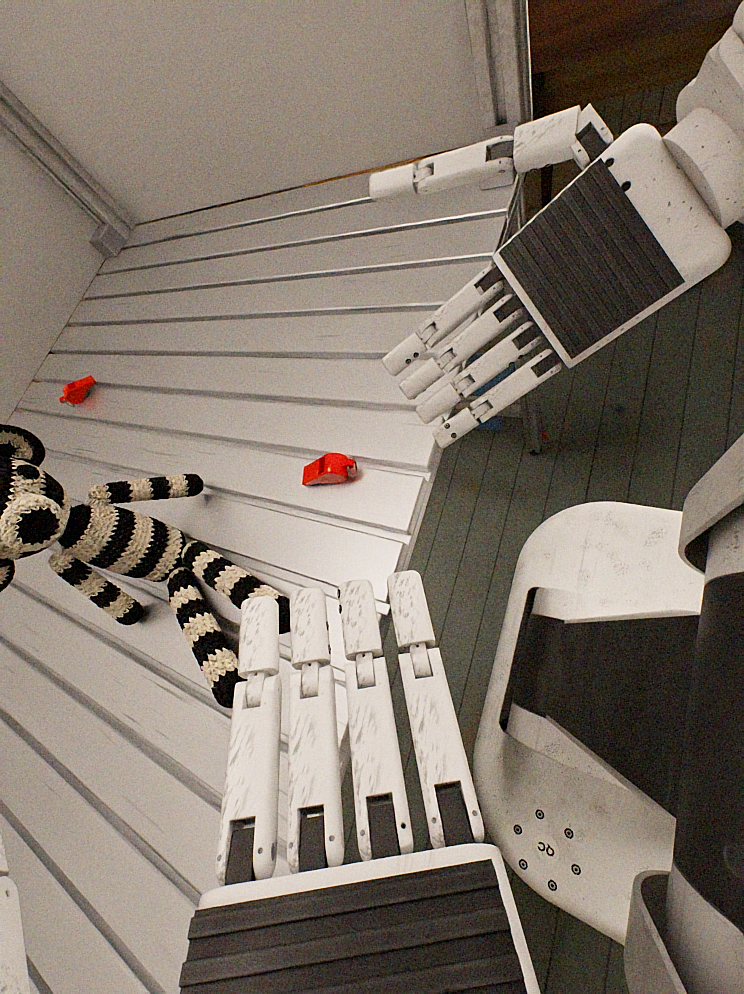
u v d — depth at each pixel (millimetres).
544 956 729
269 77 482
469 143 479
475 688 924
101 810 359
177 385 539
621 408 1020
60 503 330
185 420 505
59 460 588
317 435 412
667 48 896
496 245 410
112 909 318
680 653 222
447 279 419
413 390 273
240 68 482
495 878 94
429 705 134
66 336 730
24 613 493
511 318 243
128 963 302
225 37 458
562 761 459
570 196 205
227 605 380
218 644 339
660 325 1058
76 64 539
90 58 527
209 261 625
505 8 342
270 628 158
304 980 87
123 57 513
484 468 1106
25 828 390
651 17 566
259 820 118
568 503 989
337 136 519
